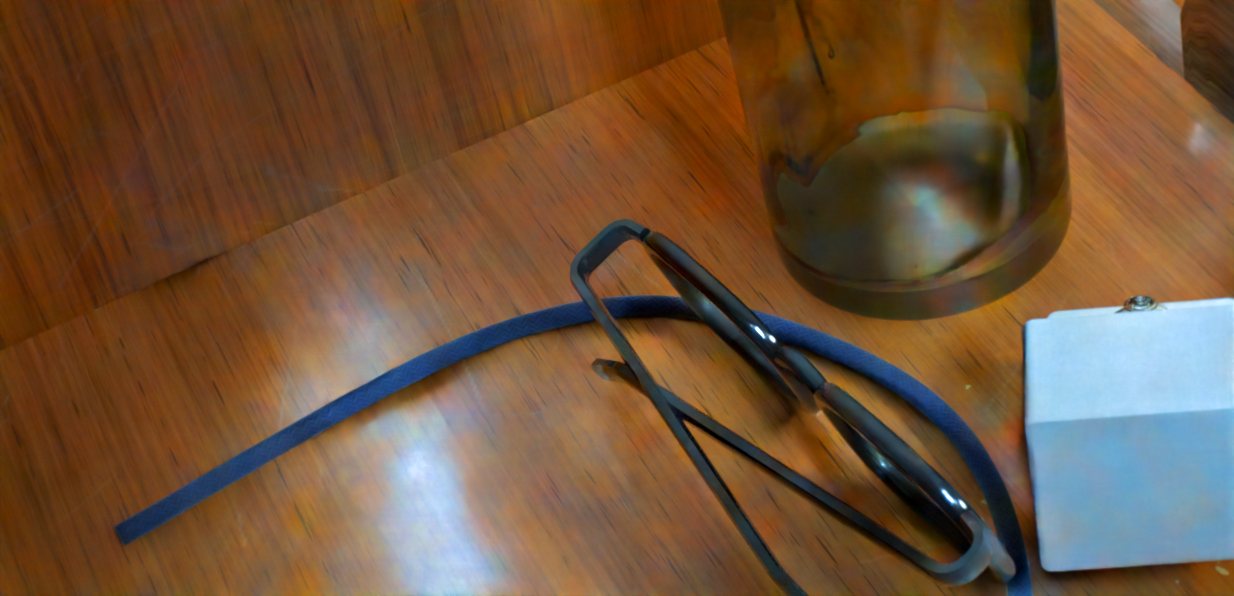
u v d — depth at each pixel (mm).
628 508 553
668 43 670
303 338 617
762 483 551
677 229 620
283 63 625
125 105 614
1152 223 588
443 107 652
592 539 548
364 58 634
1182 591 505
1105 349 484
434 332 609
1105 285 575
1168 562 495
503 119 662
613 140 651
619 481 560
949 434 545
